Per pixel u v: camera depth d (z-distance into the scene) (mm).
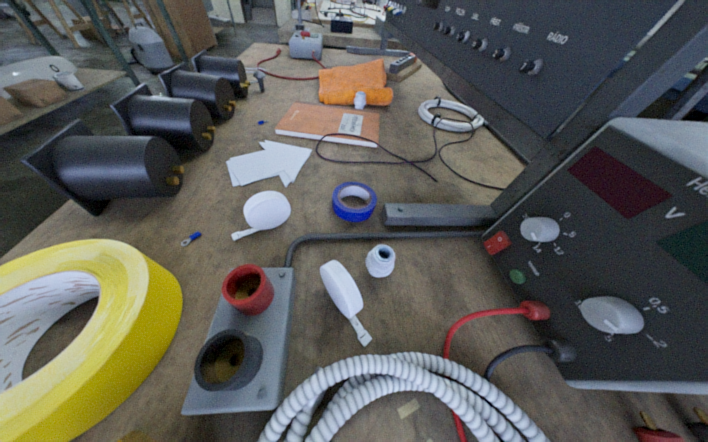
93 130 1737
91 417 130
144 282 153
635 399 168
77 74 2073
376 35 1011
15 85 1532
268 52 799
